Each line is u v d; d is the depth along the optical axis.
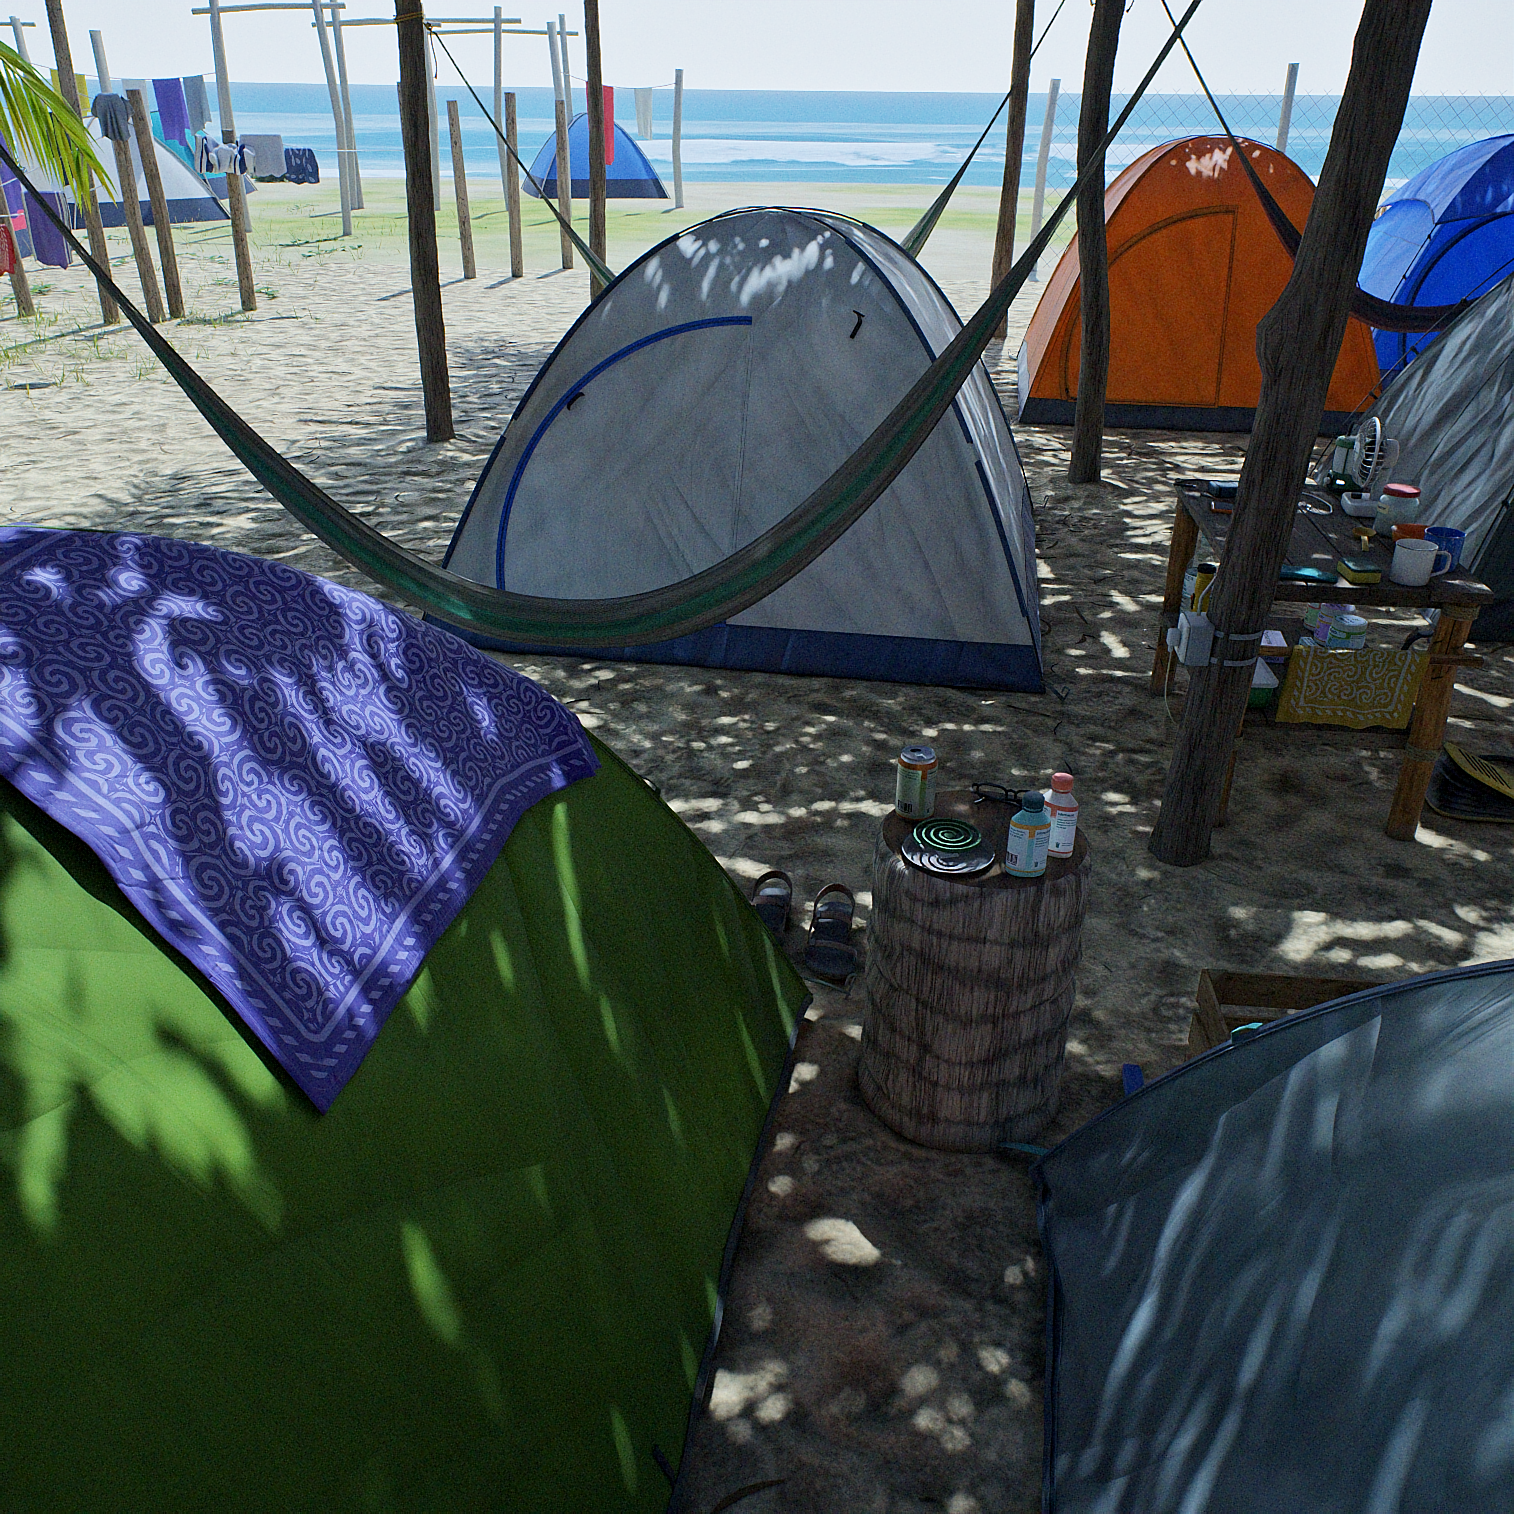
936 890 2.066
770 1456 1.758
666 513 4.170
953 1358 1.896
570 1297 1.552
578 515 4.216
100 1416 0.965
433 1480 1.252
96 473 6.116
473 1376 1.352
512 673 1.873
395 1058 1.415
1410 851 3.183
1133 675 4.143
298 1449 1.117
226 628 1.492
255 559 1.606
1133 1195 1.781
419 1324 1.305
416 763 1.637
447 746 1.703
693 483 4.157
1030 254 2.578
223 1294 1.107
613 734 3.713
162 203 9.843
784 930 2.820
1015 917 2.052
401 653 1.708
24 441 6.654
